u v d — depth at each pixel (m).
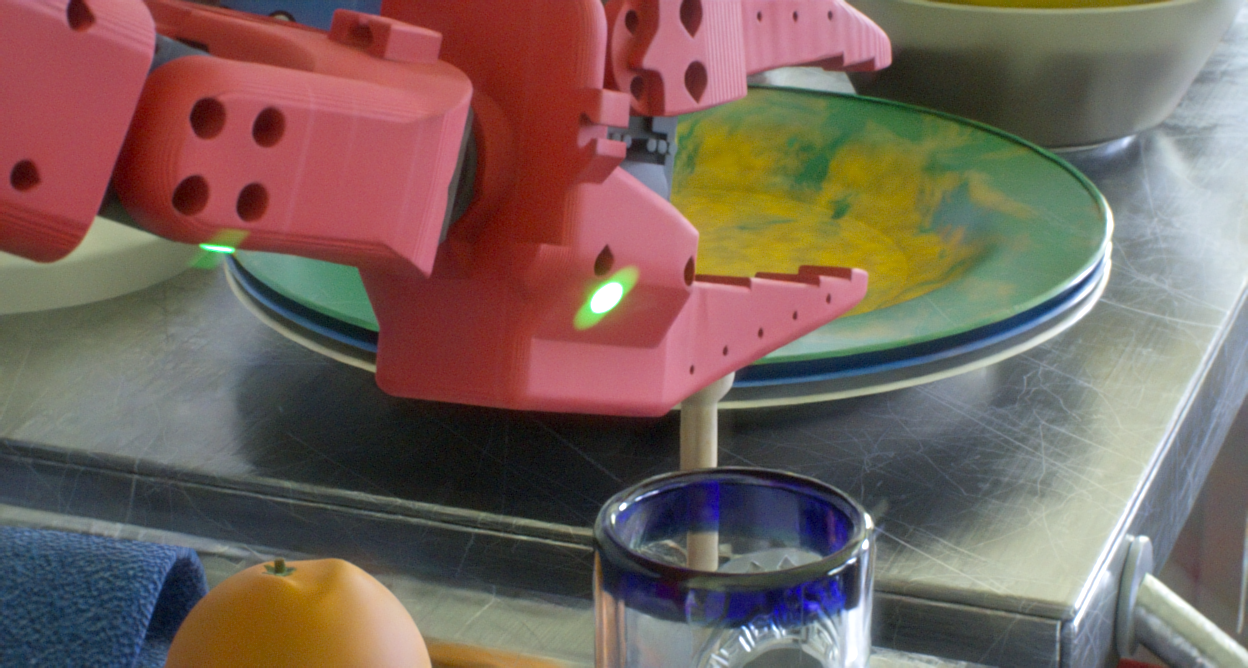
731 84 0.455
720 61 0.452
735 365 0.481
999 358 0.701
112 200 0.381
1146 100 0.901
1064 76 0.881
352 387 0.739
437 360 0.445
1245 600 1.724
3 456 0.711
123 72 0.363
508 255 0.436
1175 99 0.917
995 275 0.730
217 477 0.691
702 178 0.843
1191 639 0.677
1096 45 0.872
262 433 0.712
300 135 0.385
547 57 0.433
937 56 0.884
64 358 0.758
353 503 0.680
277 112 0.382
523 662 0.618
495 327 0.437
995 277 0.728
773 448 0.702
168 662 0.570
